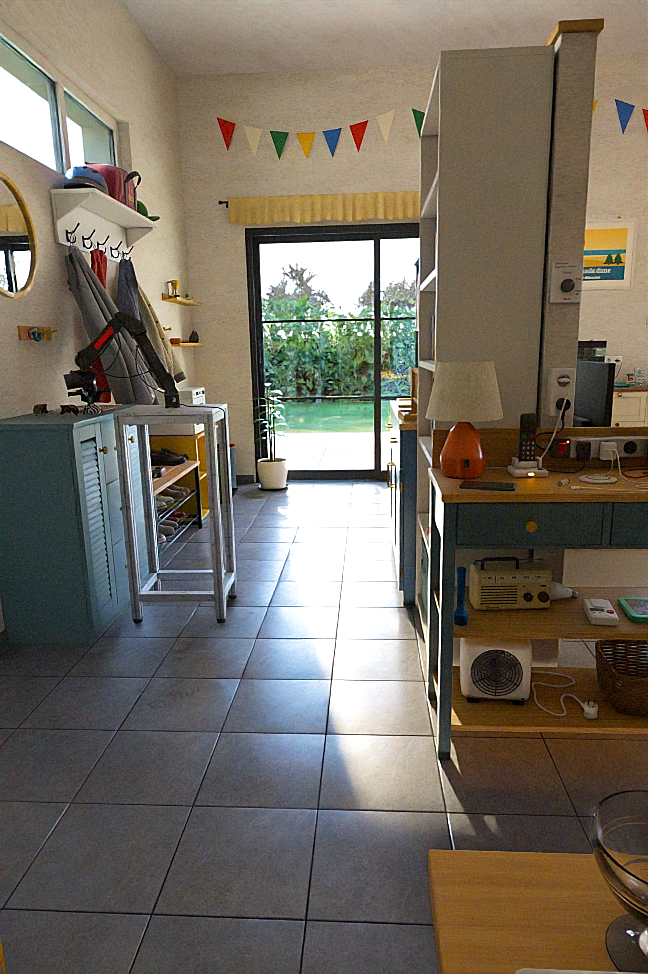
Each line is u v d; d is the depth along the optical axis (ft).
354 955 4.200
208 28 14.248
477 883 1.786
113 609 9.549
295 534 13.641
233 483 18.203
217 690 7.485
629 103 16.204
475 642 6.320
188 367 17.737
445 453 6.179
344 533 13.634
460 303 6.462
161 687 7.577
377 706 7.086
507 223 6.272
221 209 17.358
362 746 6.385
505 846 5.082
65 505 8.256
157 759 6.248
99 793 5.786
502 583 6.258
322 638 8.759
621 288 17.114
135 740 6.559
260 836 5.238
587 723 6.070
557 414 6.447
